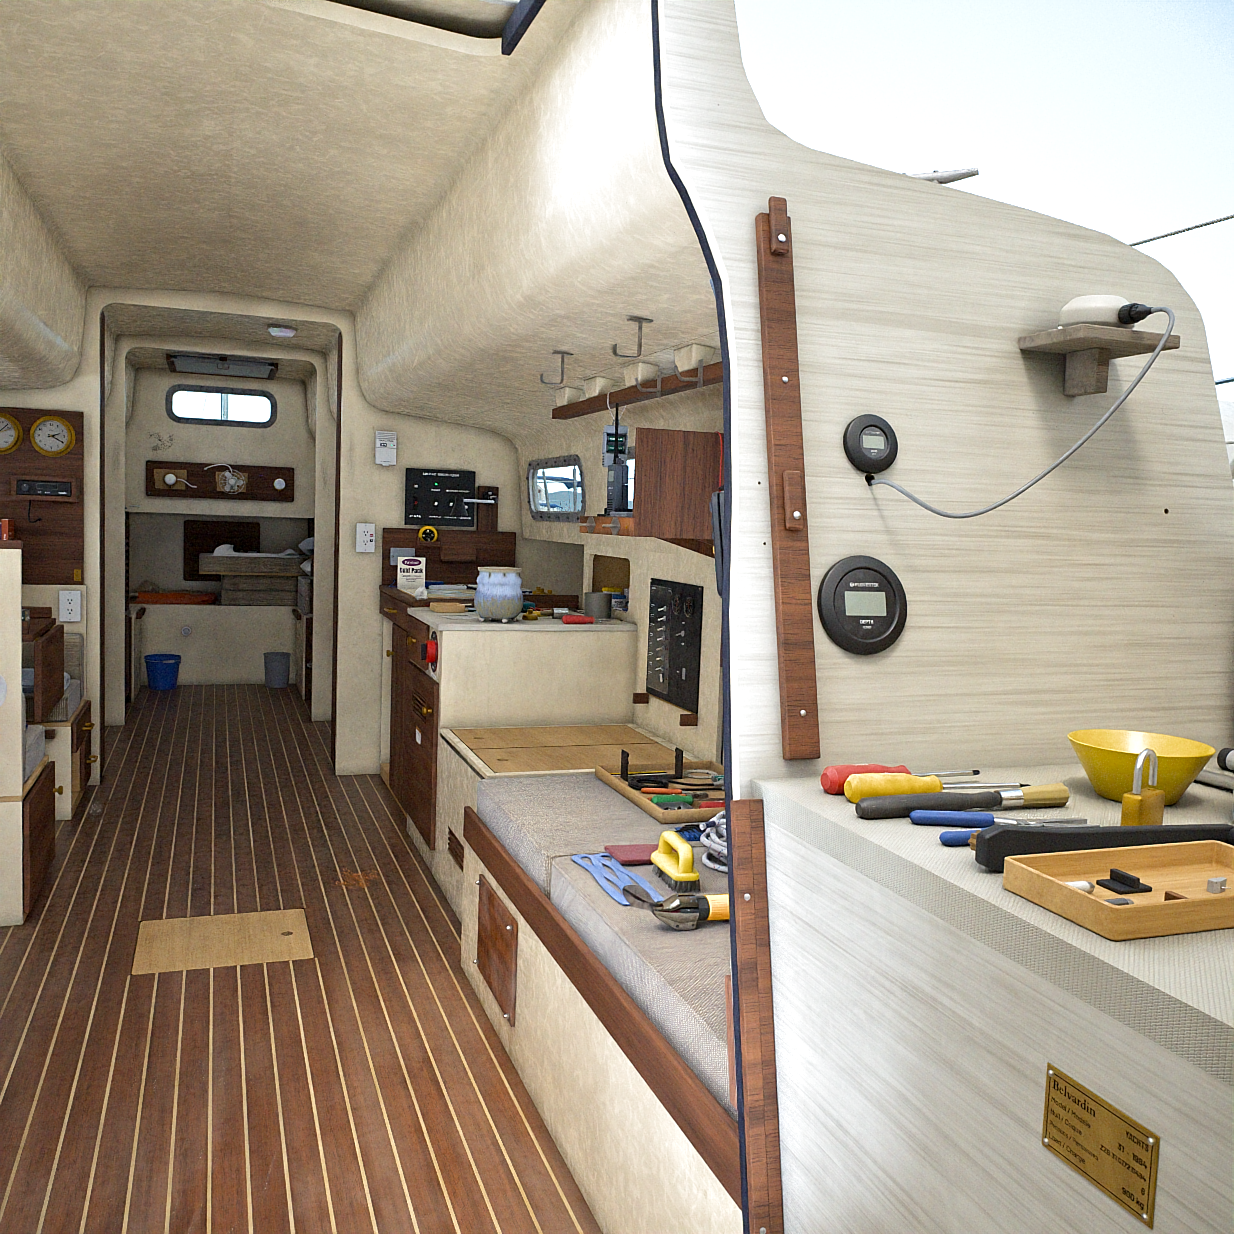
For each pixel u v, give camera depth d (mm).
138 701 6423
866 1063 1006
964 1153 874
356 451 4733
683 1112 1487
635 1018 1659
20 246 2940
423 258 3153
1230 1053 647
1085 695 1397
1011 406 1414
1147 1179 702
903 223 1392
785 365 1291
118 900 3215
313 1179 1915
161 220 3349
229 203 3173
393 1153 2002
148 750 5168
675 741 3330
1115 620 1428
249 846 3772
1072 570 1415
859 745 1279
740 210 1314
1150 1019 702
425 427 4821
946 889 899
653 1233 1595
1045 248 1465
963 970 877
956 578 1353
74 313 4048
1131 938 778
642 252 1799
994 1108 841
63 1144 1990
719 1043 1447
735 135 1325
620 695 3644
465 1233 1787
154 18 1959
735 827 1185
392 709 4437
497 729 3470
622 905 1926
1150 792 1068
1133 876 873
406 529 4810
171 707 6276
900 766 1209
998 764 1340
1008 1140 826
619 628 3616
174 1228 1772
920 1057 930
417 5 2004
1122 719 1412
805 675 1250
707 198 1301
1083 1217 755
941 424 1374
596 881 2048
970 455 1383
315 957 2862
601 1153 1810
